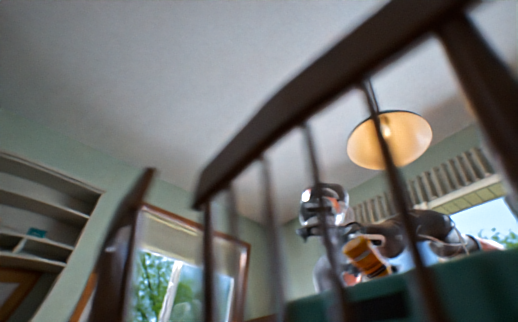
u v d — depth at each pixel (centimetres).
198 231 313.5
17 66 219.9
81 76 221.3
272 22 180.7
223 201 343.2
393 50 25.4
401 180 22.0
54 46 203.9
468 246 121.6
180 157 286.7
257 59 200.5
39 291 209.9
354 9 171.1
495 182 209.3
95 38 196.7
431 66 194.7
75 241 236.7
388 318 27.5
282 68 204.4
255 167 290.2
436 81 203.0
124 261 45.7
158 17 183.0
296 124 32.5
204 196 45.5
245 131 41.2
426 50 186.6
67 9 184.0
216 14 179.3
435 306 17.5
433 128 235.8
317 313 34.2
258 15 178.0
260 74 209.3
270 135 34.4
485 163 200.9
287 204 338.3
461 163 214.2
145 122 253.9
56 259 223.0
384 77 204.0
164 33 190.9
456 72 21.5
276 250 30.1
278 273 28.7
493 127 18.1
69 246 211.9
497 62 19.7
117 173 288.8
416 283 18.7
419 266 18.8
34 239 201.5
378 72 27.1
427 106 219.8
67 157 265.3
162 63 208.2
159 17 183.0
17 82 231.1
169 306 269.0
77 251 234.9
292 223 359.4
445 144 240.0
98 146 282.9
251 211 356.3
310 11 174.0
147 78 218.9
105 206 266.3
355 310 30.5
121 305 42.4
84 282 227.8
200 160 288.0
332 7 171.2
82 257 235.1
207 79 215.7
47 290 212.4
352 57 28.7
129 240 47.4
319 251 301.3
